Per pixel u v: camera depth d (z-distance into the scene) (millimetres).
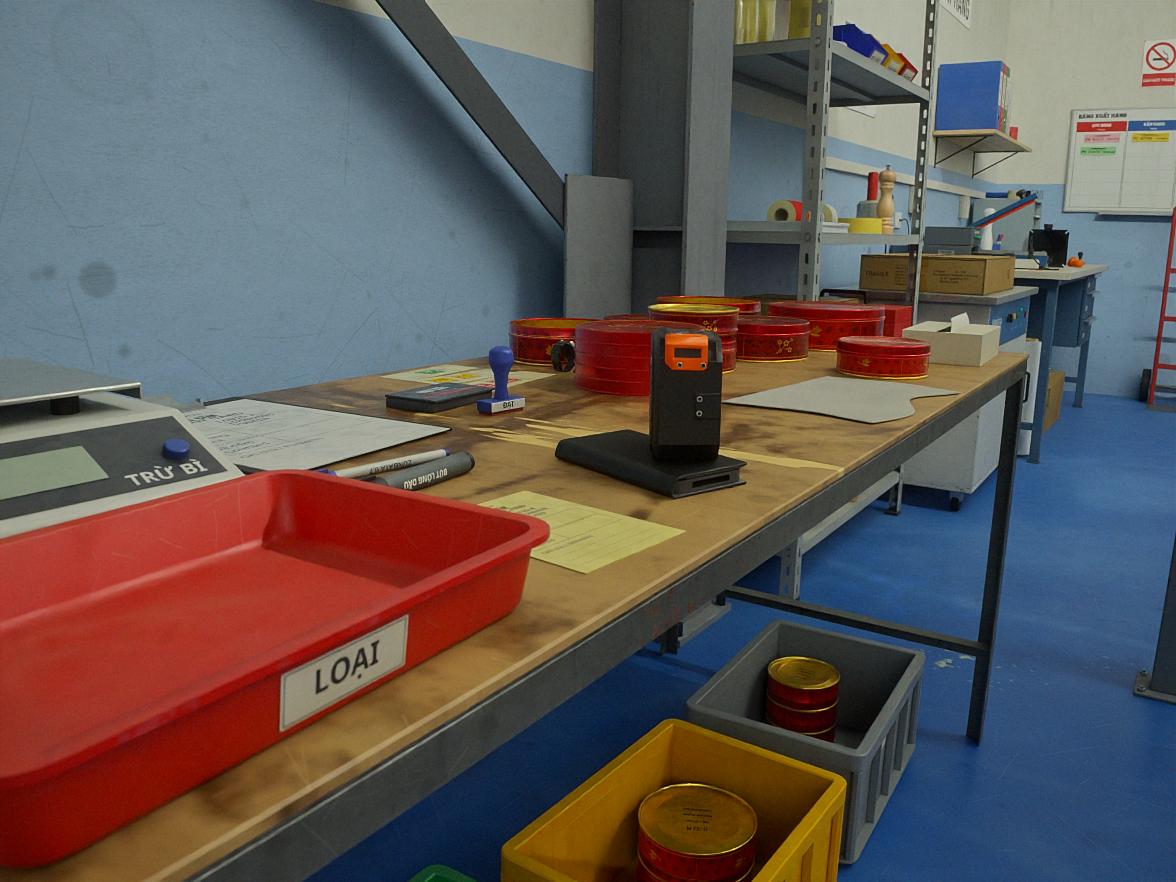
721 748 1397
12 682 394
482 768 1667
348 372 1597
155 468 569
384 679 402
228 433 884
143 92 1226
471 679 414
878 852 1441
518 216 1926
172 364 1317
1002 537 1685
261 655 334
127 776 295
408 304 1696
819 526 2581
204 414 973
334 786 340
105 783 288
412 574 530
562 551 579
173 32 1248
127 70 1203
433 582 407
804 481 754
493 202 1855
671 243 2150
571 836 1244
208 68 1300
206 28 1288
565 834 1231
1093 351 5783
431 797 1577
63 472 535
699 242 2071
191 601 487
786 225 2321
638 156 2158
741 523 643
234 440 856
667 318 1305
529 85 1900
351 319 1587
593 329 1151
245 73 1351
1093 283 5066
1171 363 5549
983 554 2822
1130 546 2900
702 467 724
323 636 351
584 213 1924
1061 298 4878
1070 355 5863
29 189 1121
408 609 403
